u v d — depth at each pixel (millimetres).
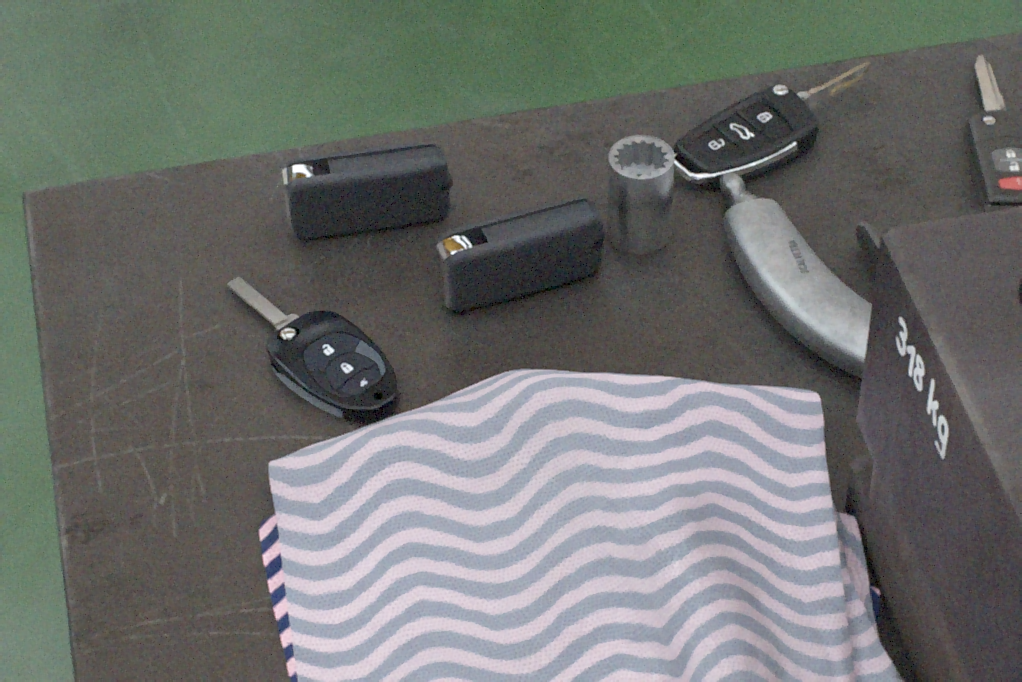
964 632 814
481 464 939
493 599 906
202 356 1013
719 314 1025
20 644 1795
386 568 920
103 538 942
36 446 1939
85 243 1065
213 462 970
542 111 1125
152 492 959
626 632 894
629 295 1035
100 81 2275
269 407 991
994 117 1095
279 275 1048
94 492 959
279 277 1047
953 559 813
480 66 2280
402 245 1060
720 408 944
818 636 877
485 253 1005
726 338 1015
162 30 2330
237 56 2298
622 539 904
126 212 1079
